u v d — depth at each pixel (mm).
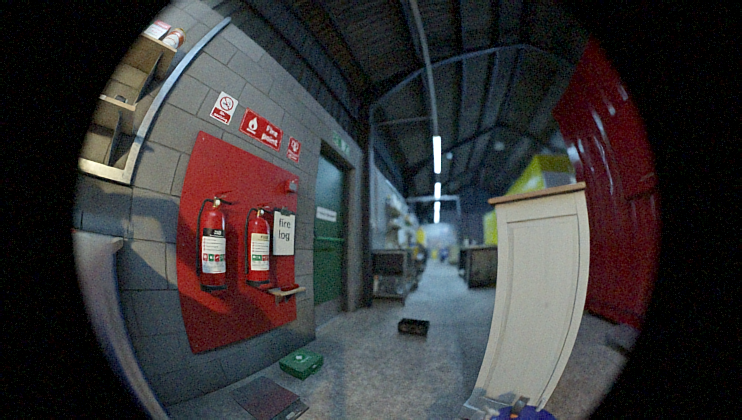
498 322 539
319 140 1747
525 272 490
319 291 1922
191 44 301
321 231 2039
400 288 2892
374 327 1875
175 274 507
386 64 2786
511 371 411
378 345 1453
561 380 327
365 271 2719
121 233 235
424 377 917
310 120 1582
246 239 853
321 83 2062
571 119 934
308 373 921
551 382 232
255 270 858
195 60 396
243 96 836
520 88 3693
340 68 2402
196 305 576
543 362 310
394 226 4308
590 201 916
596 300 666
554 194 407
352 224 2523
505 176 10328
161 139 399
